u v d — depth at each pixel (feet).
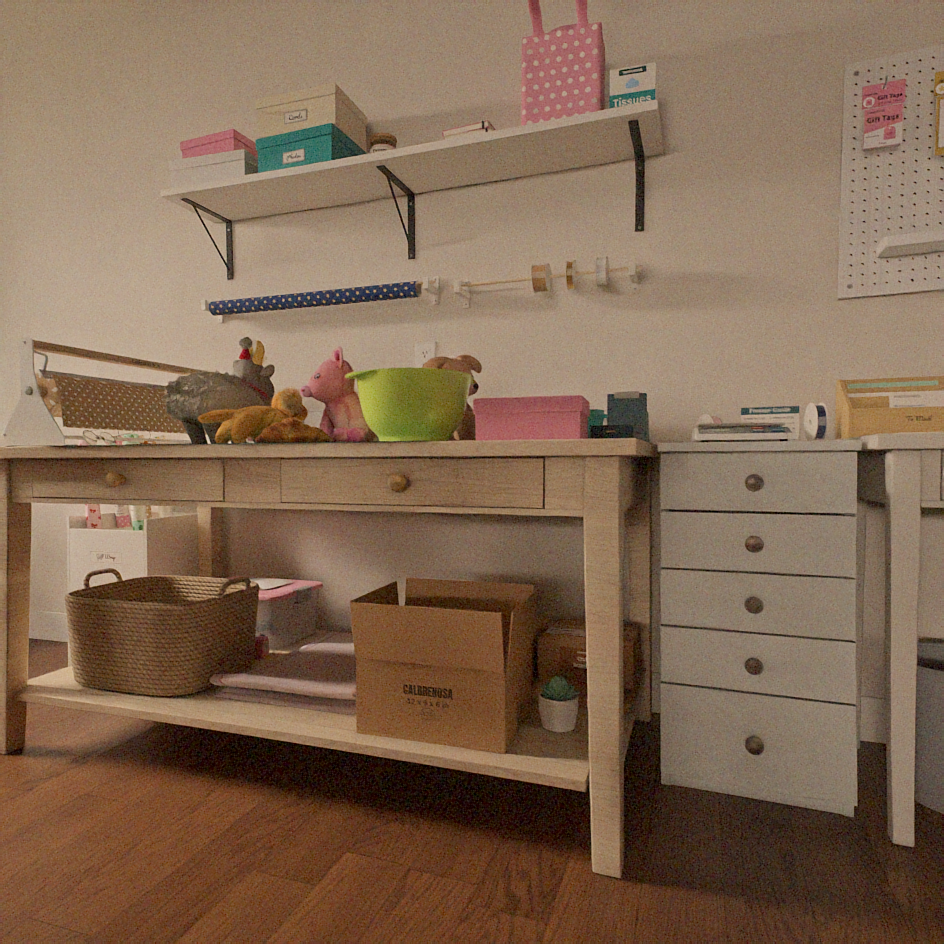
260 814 4.287
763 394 5.625
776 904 3.439
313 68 7.045
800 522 4.199
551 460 3.714
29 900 3.519
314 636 6.723
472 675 4.083
